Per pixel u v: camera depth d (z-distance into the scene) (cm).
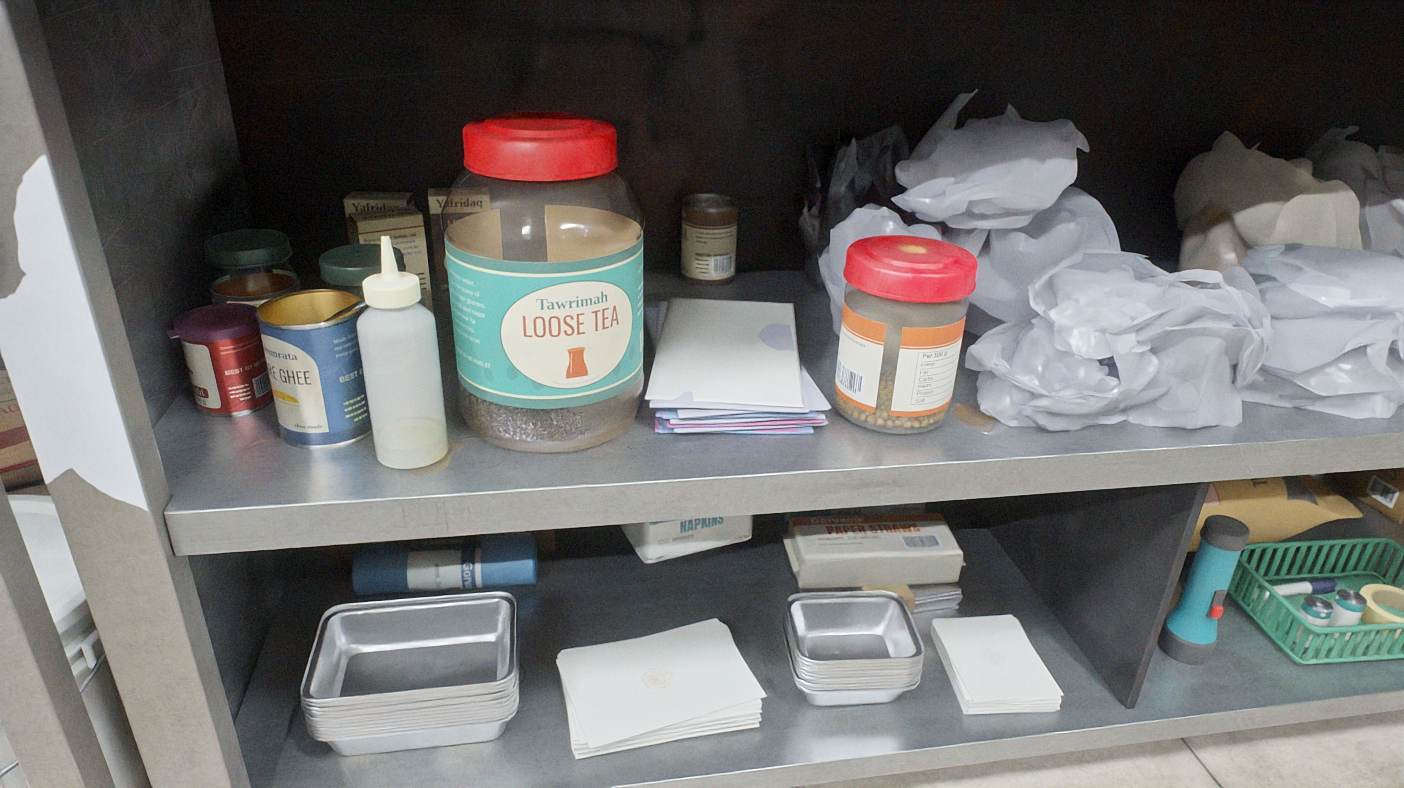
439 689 91.3
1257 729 117.3
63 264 60.1
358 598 118.7
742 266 129.3
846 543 119.4
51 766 73.4
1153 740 106.3
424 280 106.6
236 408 85.0
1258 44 127.9
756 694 102.2
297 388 77.7
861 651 107.0
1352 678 112.1
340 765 95.1
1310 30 128.4
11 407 102.1
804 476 80.4
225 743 82.2
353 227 101.6
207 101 101.0
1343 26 129.0
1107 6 121.7
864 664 99.7
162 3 90.0
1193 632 111.7
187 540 72.6
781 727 101.9
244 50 106.1
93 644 81.0
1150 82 127.7
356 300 81.8
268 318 79.9
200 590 92.3
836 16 116.1
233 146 109.0
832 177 113.7
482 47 110.5
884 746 100.0
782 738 100.5
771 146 122.3
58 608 78.4
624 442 83.6
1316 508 129.7
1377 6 128.5
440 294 115.4
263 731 98.7
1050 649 114.8
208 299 98.4
